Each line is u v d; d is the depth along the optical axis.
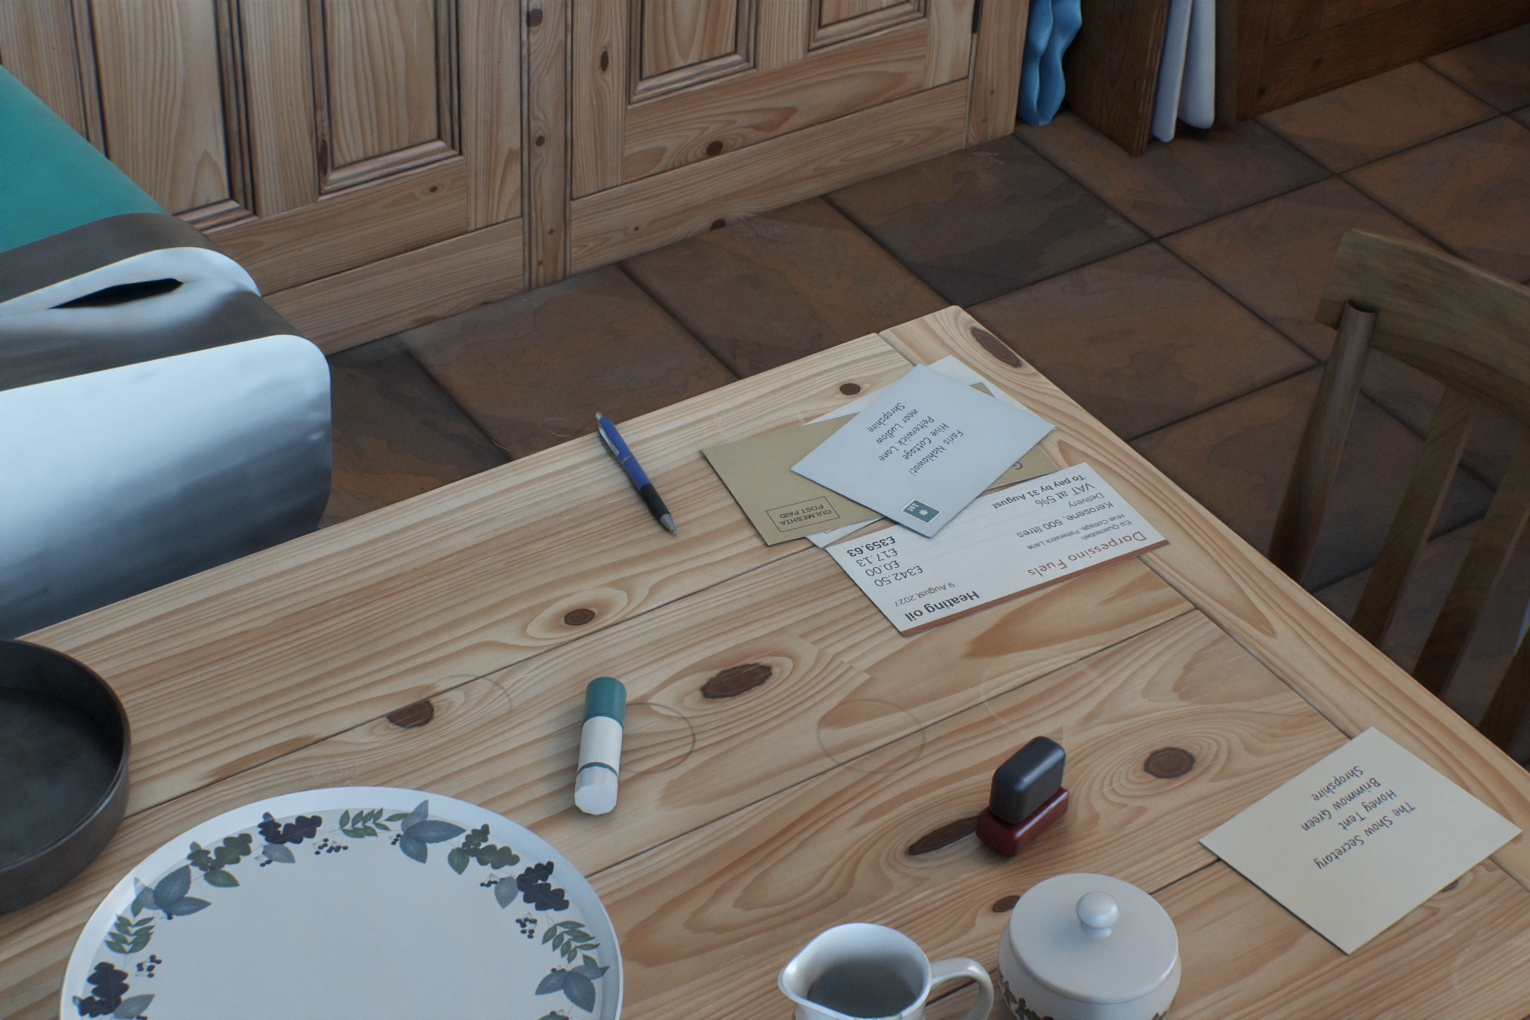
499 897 1.484
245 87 3.031
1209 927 1.618
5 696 1.714
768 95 3.472
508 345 3.333
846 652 1.788
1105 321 3.431
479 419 3.218
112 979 1.429
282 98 3.063
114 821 1.626
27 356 2.062
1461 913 1.637
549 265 3.419
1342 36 3.836
